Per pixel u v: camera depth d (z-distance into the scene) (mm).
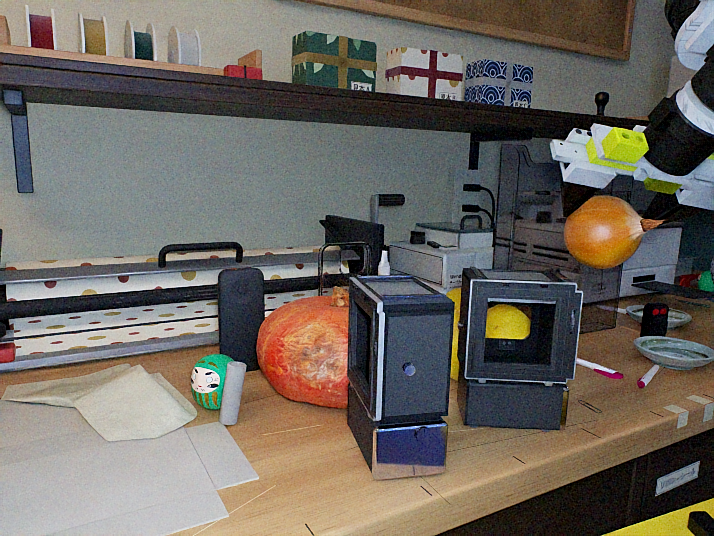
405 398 414
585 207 569
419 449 428
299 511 391
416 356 410
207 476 429
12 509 383
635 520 598
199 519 377
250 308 638
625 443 526
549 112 1004
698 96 438
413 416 420
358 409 470
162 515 380
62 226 822
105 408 512
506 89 1027
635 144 467
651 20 1401
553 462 475
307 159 999
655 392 621
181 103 737
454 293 760
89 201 834
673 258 1118
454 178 1145
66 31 781
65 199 818
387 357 404
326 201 1033
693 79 446
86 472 431
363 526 381
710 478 668
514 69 1030
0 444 470
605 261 563
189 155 895
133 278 734
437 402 421
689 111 447
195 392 533
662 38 1435
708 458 657
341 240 932
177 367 663
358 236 899
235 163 935
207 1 868
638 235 547
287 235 1005
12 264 692
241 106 756
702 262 1427
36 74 607
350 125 1030
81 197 828
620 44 1341
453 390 613
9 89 630
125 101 729
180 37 731
